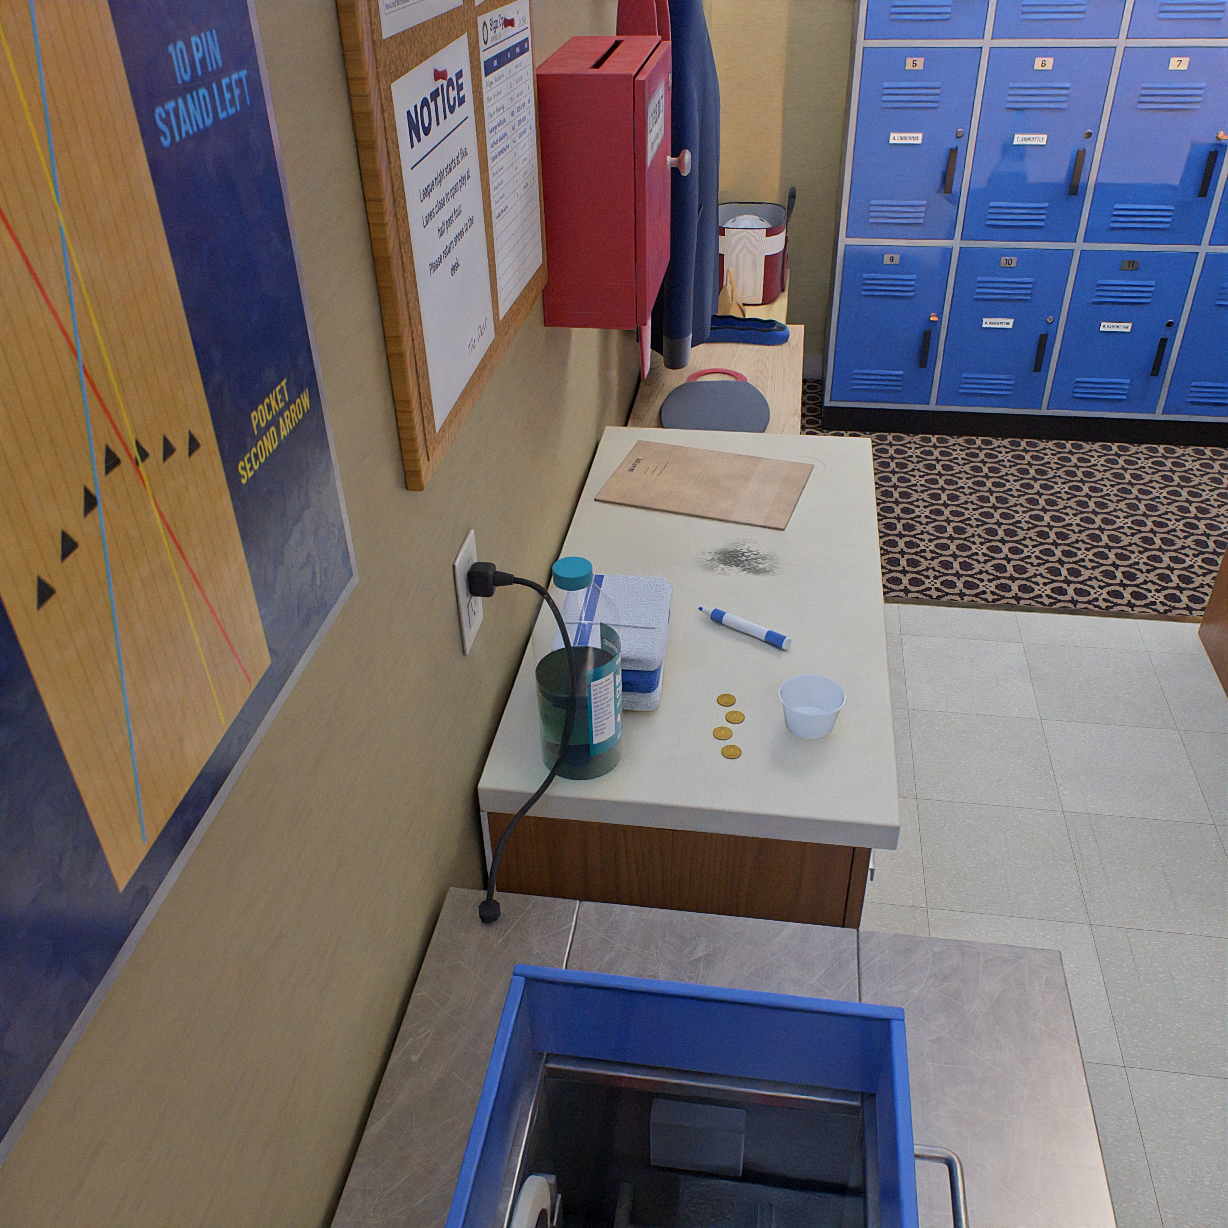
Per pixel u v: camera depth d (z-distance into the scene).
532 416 1.430
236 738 0.655
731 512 1.687
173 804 0.589
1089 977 2.067
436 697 1.094
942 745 2.591
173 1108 0.636
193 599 0.595
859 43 3.224
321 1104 0.863
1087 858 2.301
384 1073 0.970
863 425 3.906
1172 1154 1.791
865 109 3.319
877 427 3.902
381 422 0.892
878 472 3.676
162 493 0.558
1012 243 3.470
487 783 1.228
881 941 1.070
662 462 1.824
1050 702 2.707
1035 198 3.387
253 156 0.628
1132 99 3.199
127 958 0.556
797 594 1.513
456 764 1.183
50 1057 0.498
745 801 1.196
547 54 1.377
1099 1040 1.960
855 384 3.805
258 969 0.735
